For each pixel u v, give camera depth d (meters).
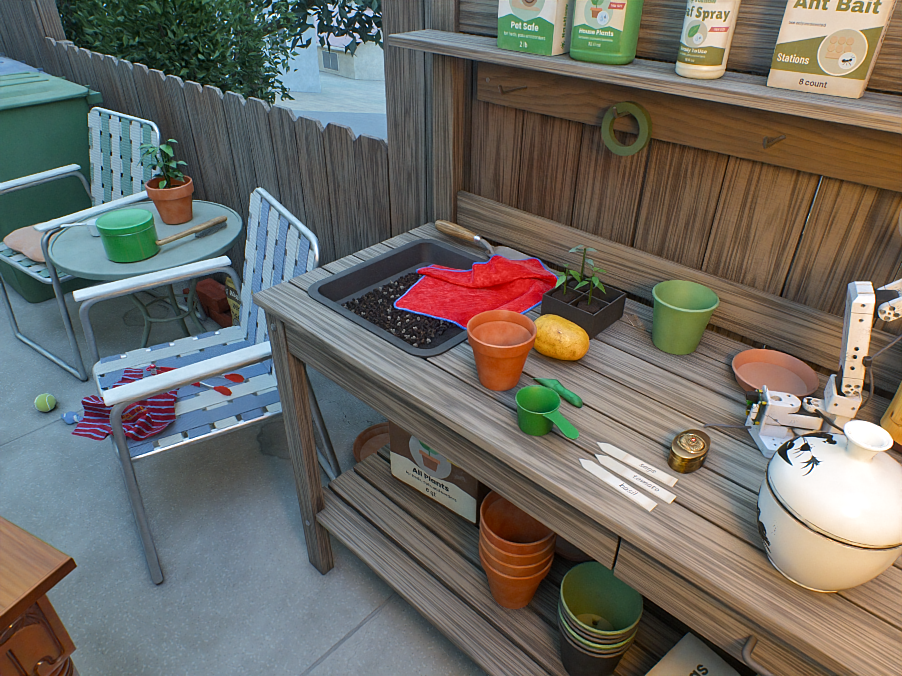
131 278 1.820
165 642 1.557
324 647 1.548
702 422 0.957
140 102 2.702
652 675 1.134
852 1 0.785
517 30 1.100
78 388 2.399
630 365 1.076
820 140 0.945
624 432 0.934
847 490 0.633
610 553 0.860
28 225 2.760
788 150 0.980
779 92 0.855
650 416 0.965
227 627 1.591
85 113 2.751
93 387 2.404
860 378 0.806
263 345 1.536
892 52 0.844
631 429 0.945
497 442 0.915
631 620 1.182
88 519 1.875
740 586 0.718
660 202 1.230
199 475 2.026
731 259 1.176
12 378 2.449
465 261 1.415
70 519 1.874
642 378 1.045
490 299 1.333
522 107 1.289
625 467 0.872
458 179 1.500
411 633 1.580
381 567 1.460
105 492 1.964
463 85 1.392
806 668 0.703
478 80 1.339
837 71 0.825
